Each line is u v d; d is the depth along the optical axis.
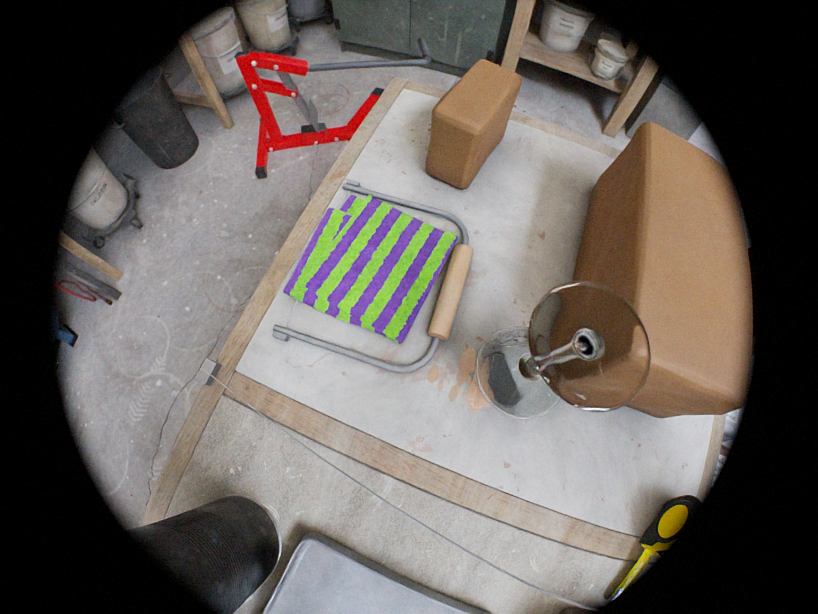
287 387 0.348
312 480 0.317
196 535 0.200
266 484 0.314
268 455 0.324
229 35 1.210
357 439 0.332
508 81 0.361
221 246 1.249
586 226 0.395
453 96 0.348
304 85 1.576
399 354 0.360
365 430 0.333
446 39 1.397
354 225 0.408
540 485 0.315
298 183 1.350
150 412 1.031
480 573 0.287
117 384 1.060
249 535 0.249
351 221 0.410
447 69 1.581
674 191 0.270
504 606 0.275
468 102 0.344
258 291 0.388
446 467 0.322
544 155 0.460
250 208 1.309
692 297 0.234
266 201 1.320
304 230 0.416
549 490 0.313
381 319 0.365
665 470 0.315
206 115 1.517
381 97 0.503
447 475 0.321
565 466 0.320
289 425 0.336
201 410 0.340
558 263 0.399
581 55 1.375
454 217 0.411
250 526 0.260
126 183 1.265
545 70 1.641
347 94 1.545
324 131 1.359
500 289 0.387
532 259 0.401
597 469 0.318
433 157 0.405
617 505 0.305
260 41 1.514
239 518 0.258
